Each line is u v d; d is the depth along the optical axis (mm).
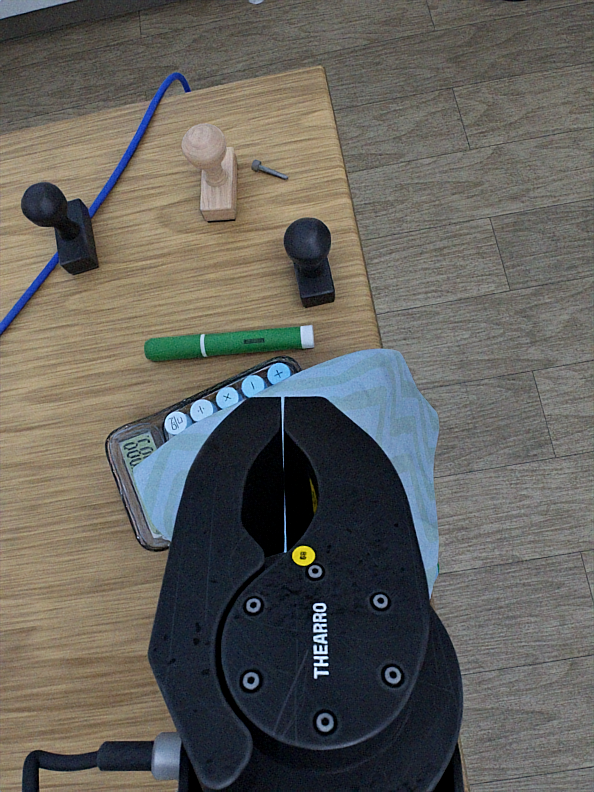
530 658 980
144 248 421
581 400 1083
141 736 336
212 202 401
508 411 1093
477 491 1062
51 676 351
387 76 1318
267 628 115
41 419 395
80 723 342
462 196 1219
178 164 436
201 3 1439
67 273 423
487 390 1107
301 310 395
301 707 102
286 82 445
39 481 384
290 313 395
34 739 342
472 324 1144
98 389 396
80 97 1403
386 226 1220
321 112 434
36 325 415
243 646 112
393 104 1297
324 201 414
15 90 1434
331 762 101
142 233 424
